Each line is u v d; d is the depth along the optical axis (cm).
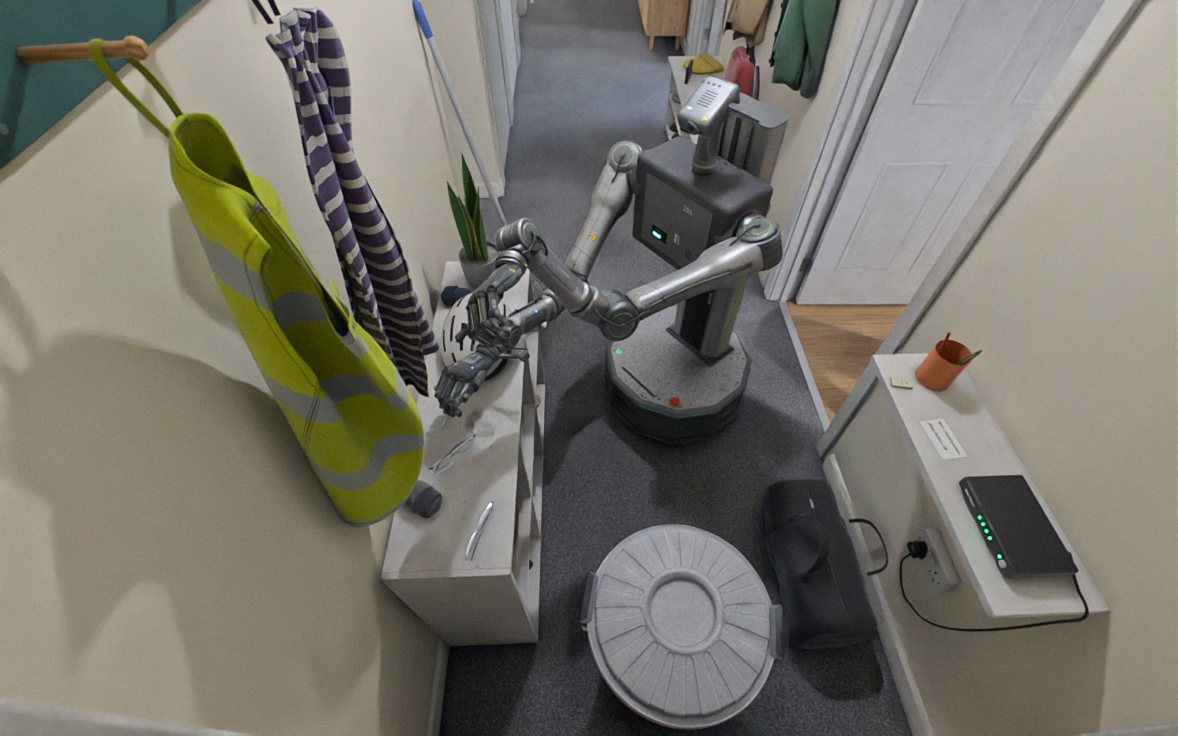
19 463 43.9
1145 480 90.4
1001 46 172.7
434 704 153.5
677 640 122.8
